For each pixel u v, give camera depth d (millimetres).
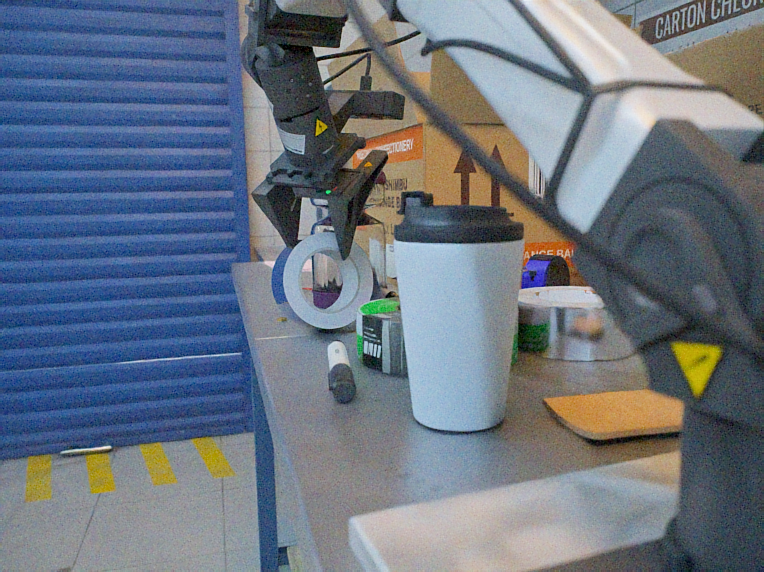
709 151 199
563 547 256
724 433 196
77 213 2508
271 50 630
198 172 2608
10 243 2461
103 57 2477
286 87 613
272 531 1473
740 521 194
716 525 201
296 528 345
